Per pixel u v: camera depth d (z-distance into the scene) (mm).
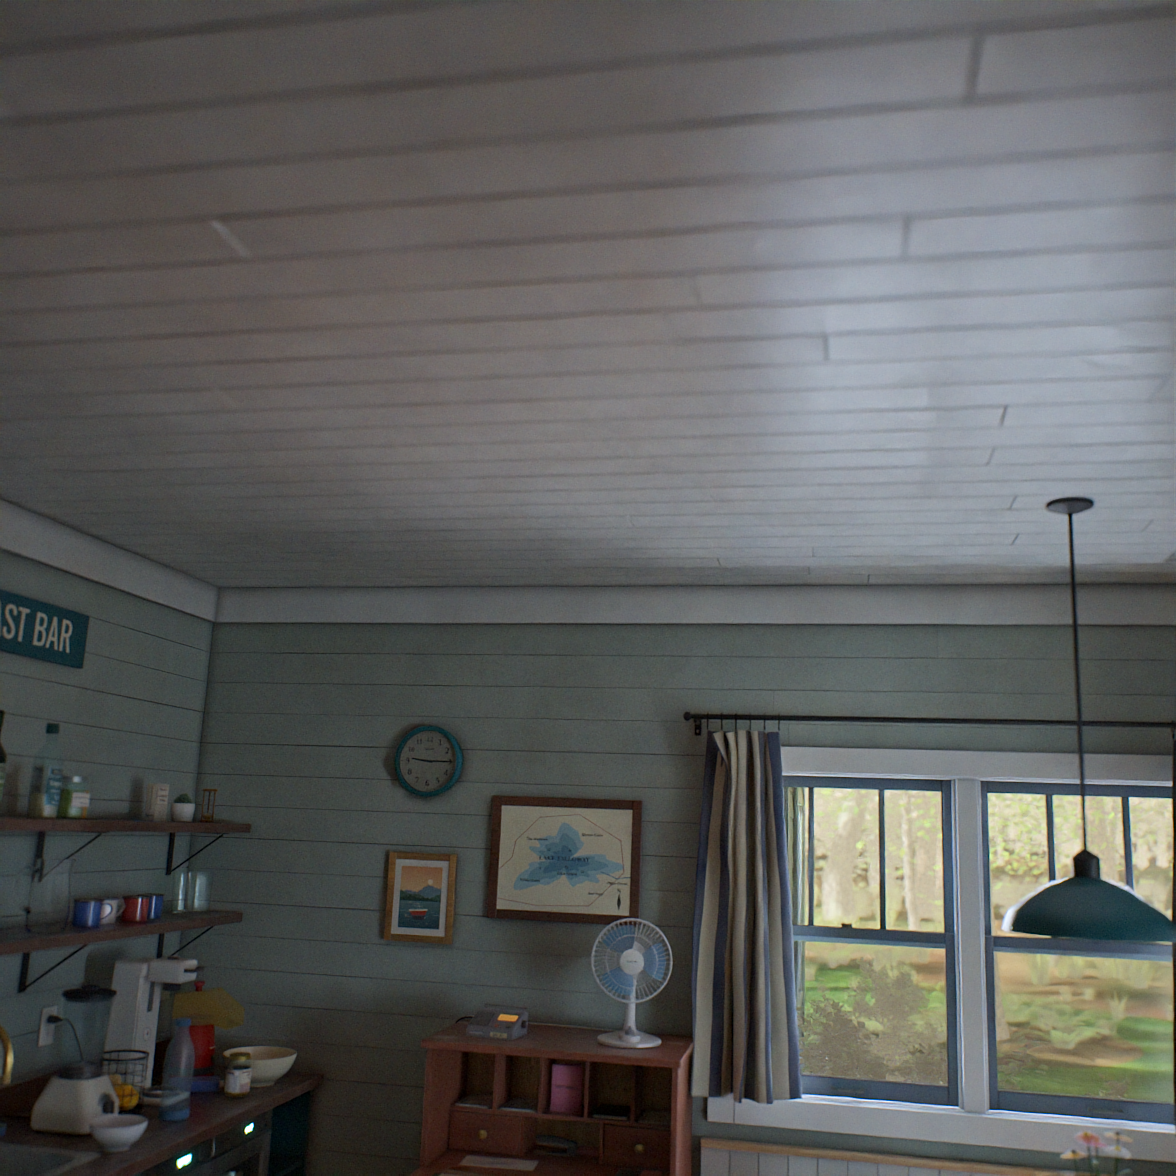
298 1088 4034
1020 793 4057
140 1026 3763
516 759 4354
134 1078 3730
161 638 4355
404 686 4501
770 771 4046
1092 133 1499
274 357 2334
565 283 1968
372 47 1386
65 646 3779
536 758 4339
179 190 1721
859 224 1743
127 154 1632
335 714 4534
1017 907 2910
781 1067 3884
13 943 3169
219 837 4372
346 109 1509
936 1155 3805
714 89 1440
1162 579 3947
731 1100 3945
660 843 4185
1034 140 1518
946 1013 3937
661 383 2391
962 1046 3857
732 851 4007
